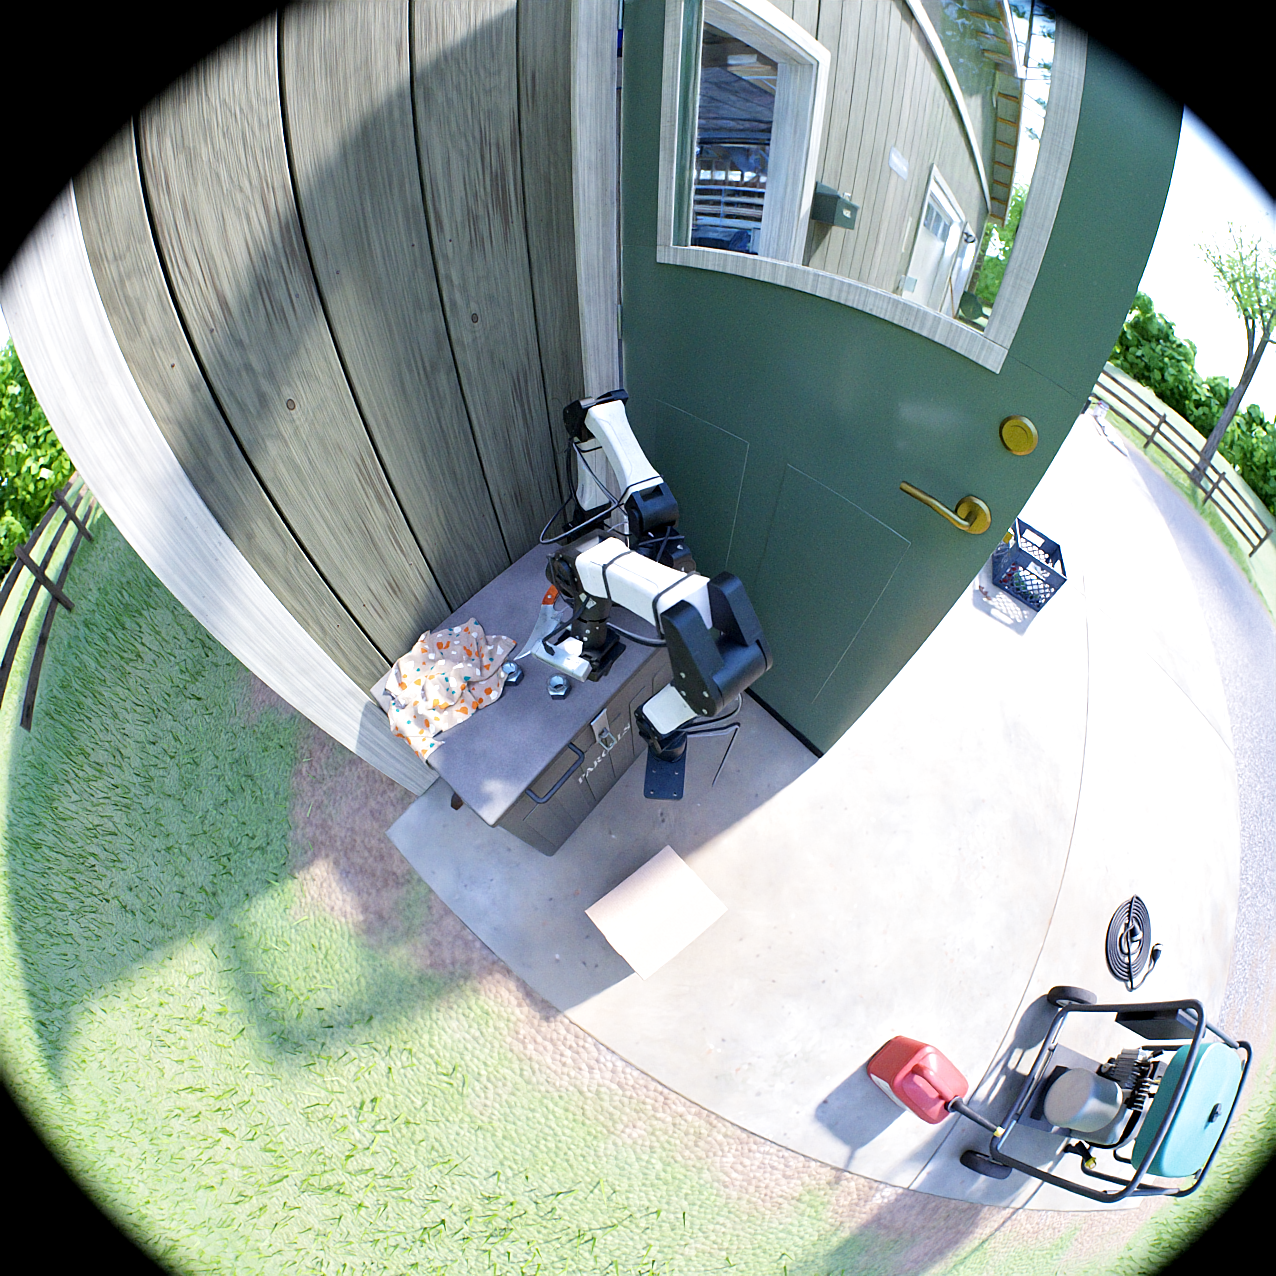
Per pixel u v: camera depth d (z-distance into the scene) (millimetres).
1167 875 1010
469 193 368
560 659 612
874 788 1309
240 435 372
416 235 373
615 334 843
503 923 1072
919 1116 629
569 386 866
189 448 308
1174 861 1037
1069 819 1215
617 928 833
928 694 1499
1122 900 1004
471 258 475
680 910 858
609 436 666
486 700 840
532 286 612
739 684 444
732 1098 825
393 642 882
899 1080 695
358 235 305
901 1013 930
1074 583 1952
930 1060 707
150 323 144
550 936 1063
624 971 1023
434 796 1253
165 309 151
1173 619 1936
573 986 993
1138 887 1016
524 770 773
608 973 1018
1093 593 1929
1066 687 1541
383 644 859
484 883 1128
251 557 494
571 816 1103
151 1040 498
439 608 955
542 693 857
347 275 344
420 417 630
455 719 810
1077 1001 721
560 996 975
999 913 1064
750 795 1297
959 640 1644
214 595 446
